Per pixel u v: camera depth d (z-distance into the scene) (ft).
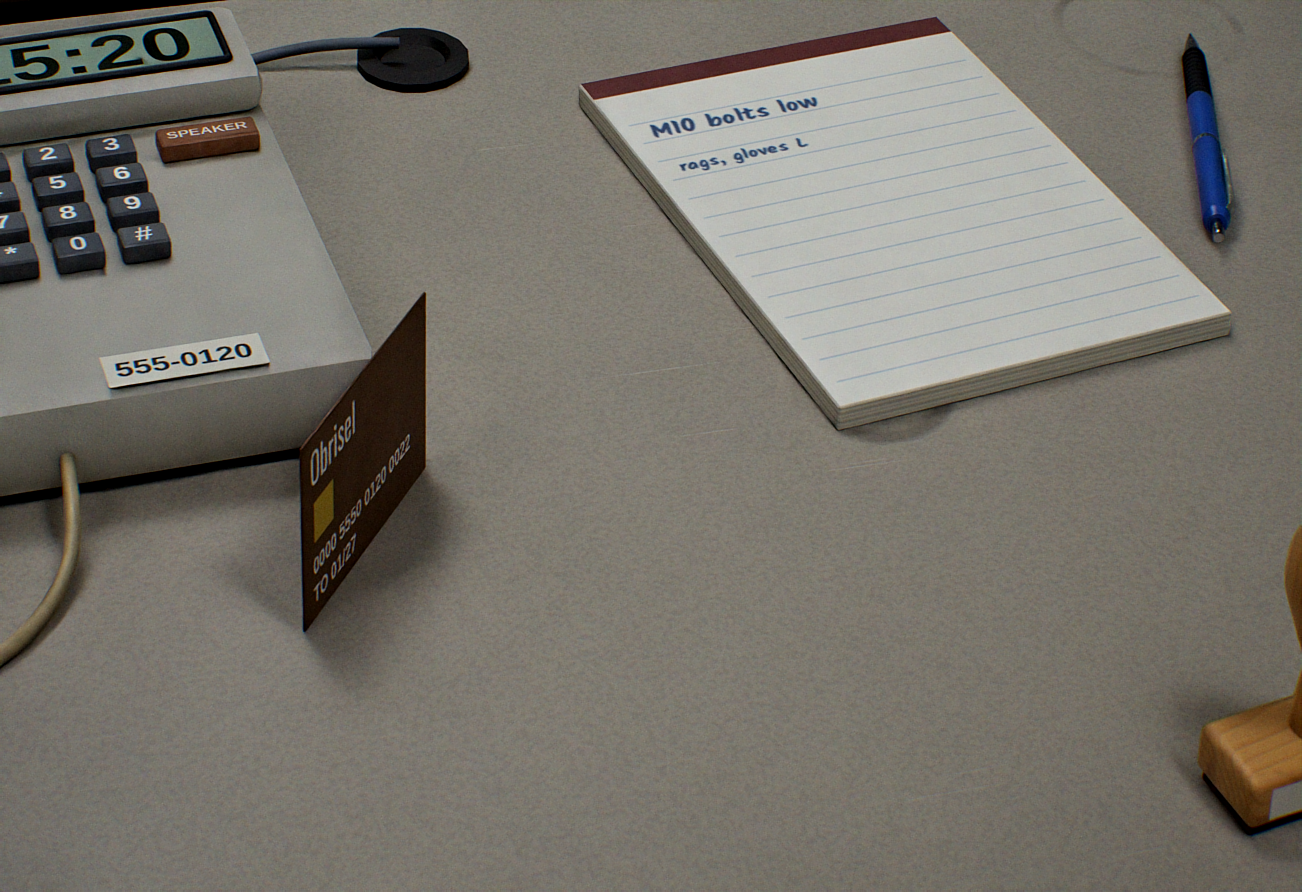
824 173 3.889
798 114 4.000
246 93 3.759
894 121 3.996
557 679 3.153
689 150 3.920
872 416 3.520
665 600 3.260
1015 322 3.643
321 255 3.544
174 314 3.431
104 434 3.319
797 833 2.985
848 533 3.362
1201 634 3.245
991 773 3.063
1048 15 4.298
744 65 4.095
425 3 4.254
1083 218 3.830
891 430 3.514
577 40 4.189
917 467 3.461
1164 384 3.605
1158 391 3.594
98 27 3.813
